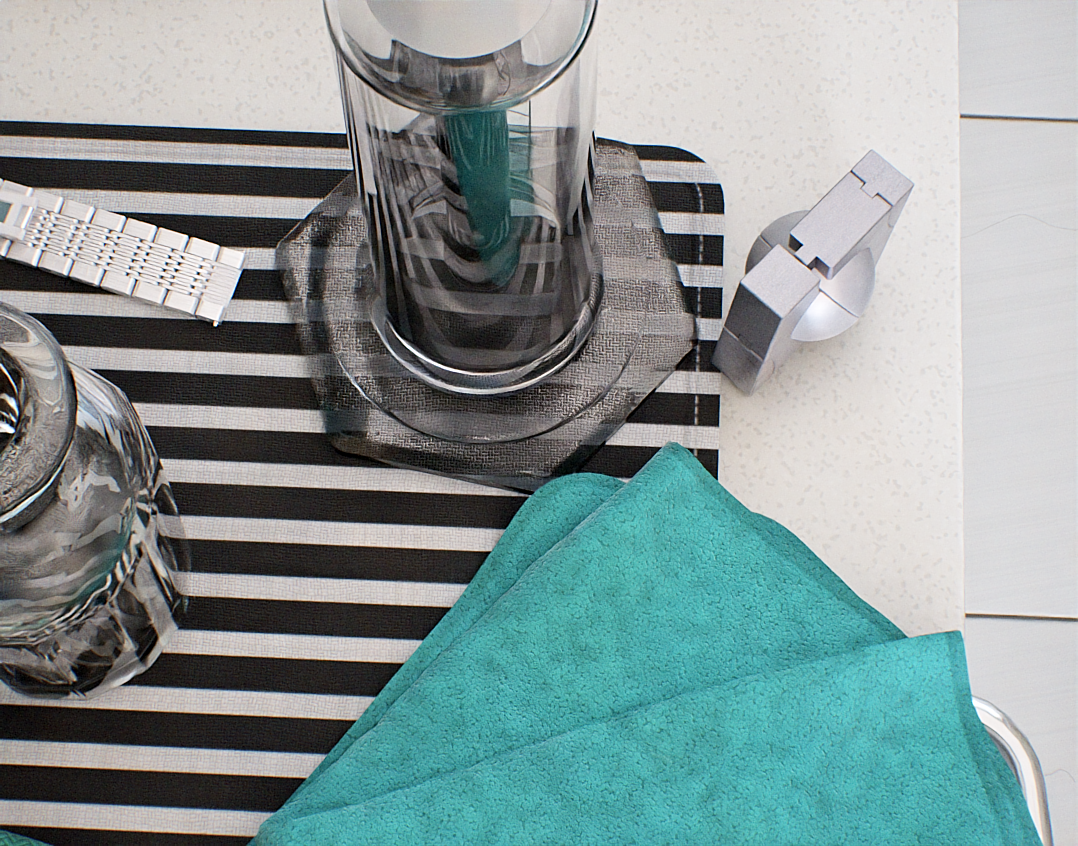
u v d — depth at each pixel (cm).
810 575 60.2
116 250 63.9
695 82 66.0
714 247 63.9
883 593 61.2
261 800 59.3
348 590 61.0
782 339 60.0
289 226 64.4
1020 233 156.6
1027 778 65.6
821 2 66.7
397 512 61.7
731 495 60.7
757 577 60.2
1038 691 146.7
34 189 64.8
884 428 62.6
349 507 61.8
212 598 61.0
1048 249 156.2
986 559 149.5
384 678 60.3
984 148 158.6
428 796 57.7
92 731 60.0
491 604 60.6
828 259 58.6
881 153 65.2
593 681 59.1
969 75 160.4
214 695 60.2
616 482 60.7
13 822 59.3
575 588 59.5
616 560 59.6
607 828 57.4
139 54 66.6
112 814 59.3
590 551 59.5
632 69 66.1
